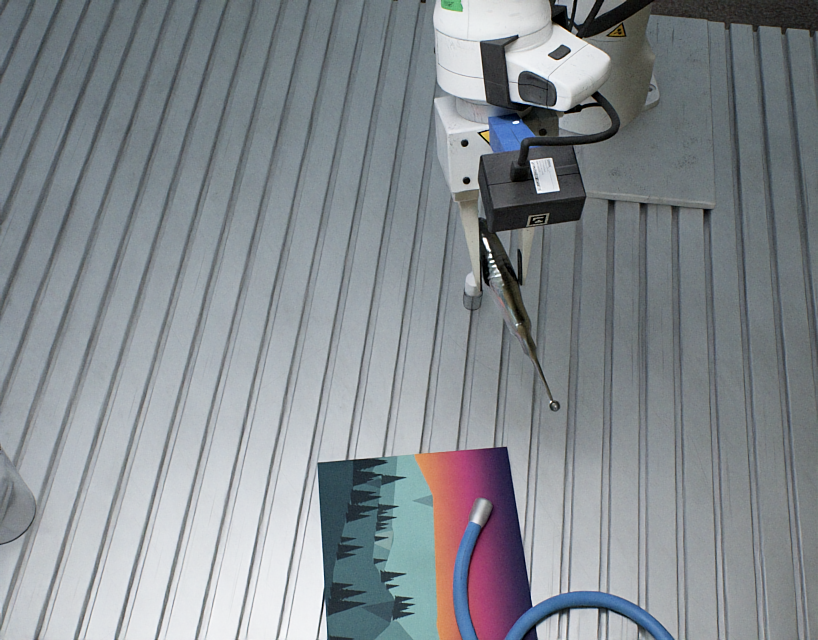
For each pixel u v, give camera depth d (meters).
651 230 1.330
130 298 1.270
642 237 1.339
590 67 0.792
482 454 1.164
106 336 1.242
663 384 1.215
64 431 1.191
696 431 1.184
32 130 1.408
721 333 1.251
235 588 1.087
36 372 1.217
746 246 1.318
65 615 1.071
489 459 1.161
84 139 1.400
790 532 1.124
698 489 1.148
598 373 1.222
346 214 1.339
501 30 0.780
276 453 1.179
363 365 1.239
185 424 1.184
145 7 1.550
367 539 1.112
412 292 1.293
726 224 1.336
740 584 1.093
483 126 0.837
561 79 0.776
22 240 1.314
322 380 1.214
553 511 1.133
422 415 1.192
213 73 1.465
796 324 1.259
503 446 1.173
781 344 1.256
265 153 1.390
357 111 1.430
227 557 1.104
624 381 1.217
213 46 1.500
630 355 1.235
